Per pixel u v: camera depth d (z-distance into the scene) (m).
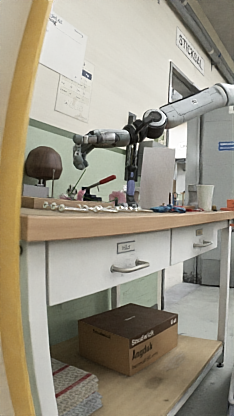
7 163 0.241
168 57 2.694
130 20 2.107
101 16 1.783
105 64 1.821
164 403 0.787
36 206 0.569
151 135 1.005
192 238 1.023
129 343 0.995
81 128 1.595
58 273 0.454
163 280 2.317
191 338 1.386
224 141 3.337
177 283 3.156
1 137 0.249
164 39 2.632
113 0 1.905
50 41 1.377
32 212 0.453
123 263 0.635
